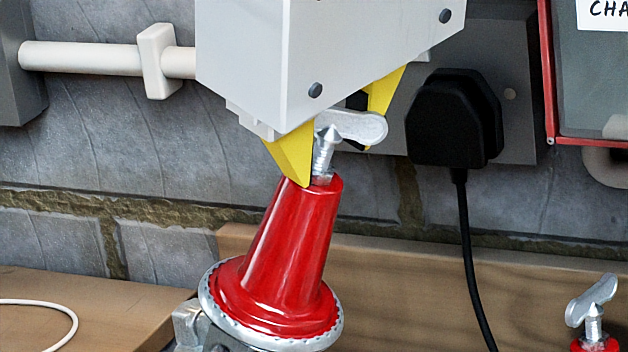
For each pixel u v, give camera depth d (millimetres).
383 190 941
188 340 814
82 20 990
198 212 1014
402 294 939
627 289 867
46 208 1075
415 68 852
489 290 909
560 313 894
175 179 1011
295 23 519
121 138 1017
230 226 991
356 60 558
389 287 941
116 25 979
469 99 814
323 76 547
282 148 581
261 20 524
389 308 948
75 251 1080
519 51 819
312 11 523
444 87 817
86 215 1061
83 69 975
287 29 518
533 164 844
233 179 990
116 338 986
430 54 841
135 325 999
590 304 766
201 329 808
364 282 948
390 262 933
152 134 1004
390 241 942
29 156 1061
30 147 1057
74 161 1045
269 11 519
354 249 942
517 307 906
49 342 991
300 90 541
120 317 1011
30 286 1070
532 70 825
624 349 885
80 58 971
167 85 953
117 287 1052
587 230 889
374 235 959
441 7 583
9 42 985
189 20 952
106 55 962
